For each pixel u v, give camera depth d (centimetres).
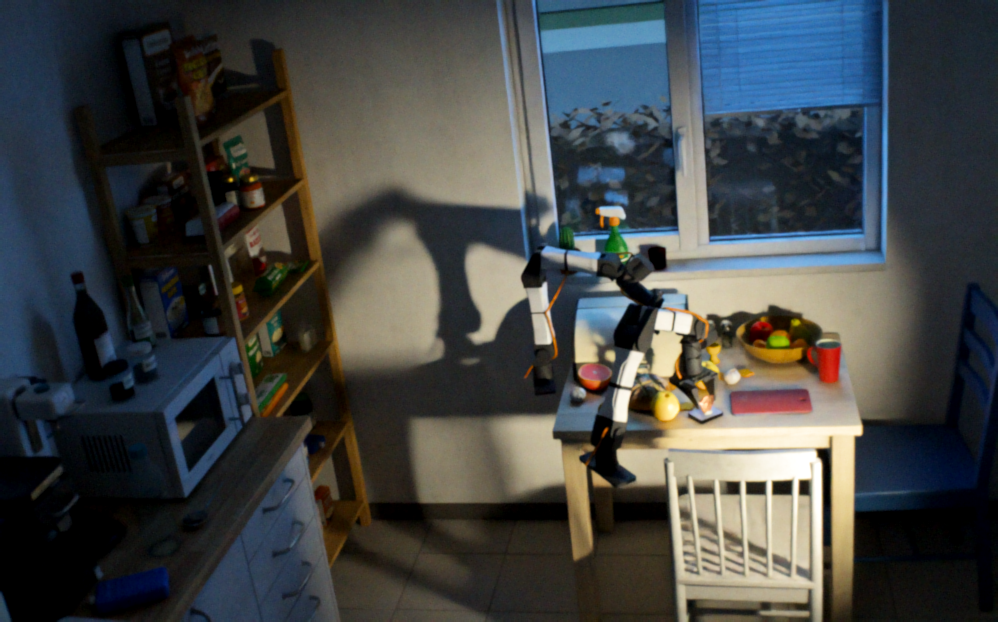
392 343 406.8
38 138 293.6
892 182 349.7
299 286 373.9
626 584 379.2
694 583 303.8
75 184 309.7
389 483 431.3
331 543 403.5
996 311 322.7
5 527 253.1
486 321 396.1
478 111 366.6
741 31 349.2
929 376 372.5
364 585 397.4
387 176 381.7
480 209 379.9
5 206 279.1
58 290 300.0
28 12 290.9
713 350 358.6
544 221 387.6
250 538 291.8
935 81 335.3
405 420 418.7
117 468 286.4
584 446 336.5
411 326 402.6
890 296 364.3
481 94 364.1
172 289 338.2
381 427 421.9
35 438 262.1
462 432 416.0
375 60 366.4
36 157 292.4
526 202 388.0
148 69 328.1
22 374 283.4
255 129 384.1
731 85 355.3
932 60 333.1
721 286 374.2
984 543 333.5
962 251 353.9
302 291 405.5
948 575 361.6
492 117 366.4
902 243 356.7
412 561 407.8
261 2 366.0
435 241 387.7
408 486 430.2
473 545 412.5
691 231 378.8
